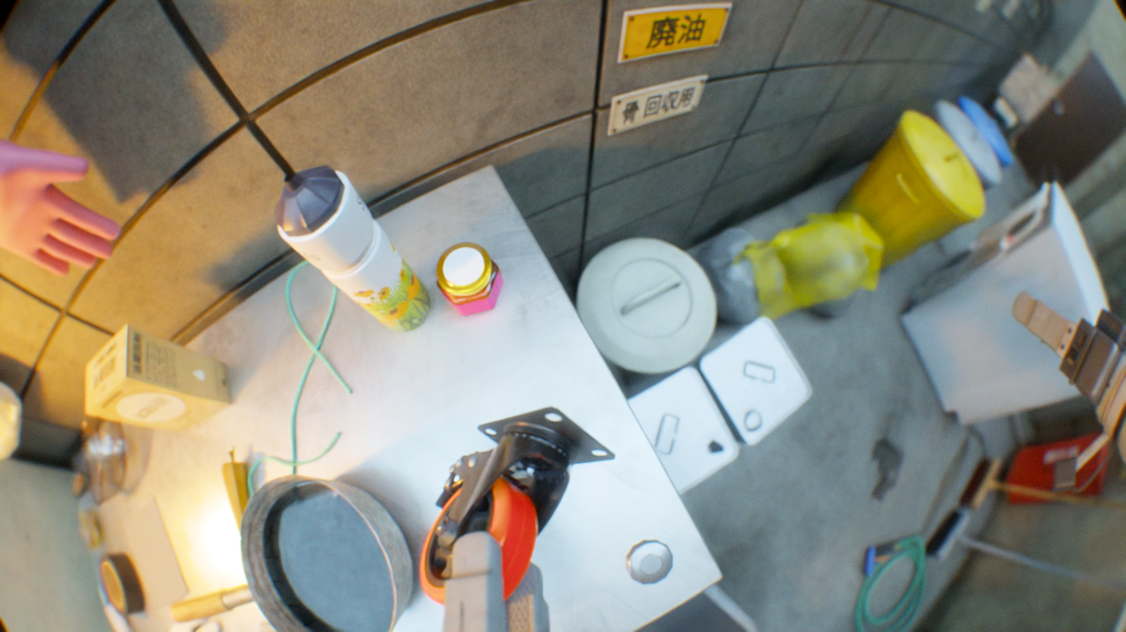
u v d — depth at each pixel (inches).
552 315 15.65
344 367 14.79
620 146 23.60
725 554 39.62
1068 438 26.06
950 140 33.63
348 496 10.55
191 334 15.72
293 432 13.70
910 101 39.46
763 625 36.05
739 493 42.06
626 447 14.04
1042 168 64.48
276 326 15.30
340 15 8.48
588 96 18.16
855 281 40.54
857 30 19.63
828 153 44.19
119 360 7.79
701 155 29.56
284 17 7.27
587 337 15.38
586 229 32.12
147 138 6.71
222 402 13.38
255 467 13.07
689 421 31.84
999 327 30.45
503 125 17.39
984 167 33.48
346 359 14.90
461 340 15.26
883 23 19.22
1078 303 15.71
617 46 15.63
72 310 7.54
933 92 40.10
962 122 36.57
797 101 27.47
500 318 15.58
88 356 9.83
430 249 16.57
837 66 24.04
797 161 41.40
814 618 35.71
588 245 35.15
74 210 4.48
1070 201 53.63
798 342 48.31
